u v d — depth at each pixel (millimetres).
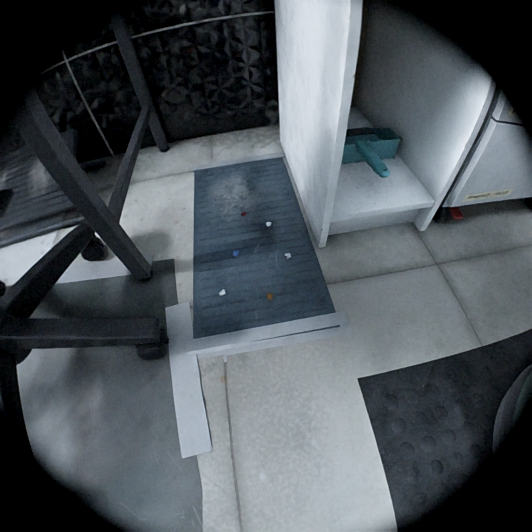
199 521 309
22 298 395
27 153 673
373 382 398
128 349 462
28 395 418
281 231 590
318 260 541
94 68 626
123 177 498
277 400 398
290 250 557
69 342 365
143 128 634
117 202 455
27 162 666
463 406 359
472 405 358
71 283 558
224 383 418
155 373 434
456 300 463
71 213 702
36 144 275
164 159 808
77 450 366
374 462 337
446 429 345
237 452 360
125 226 647
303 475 337
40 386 428
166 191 712
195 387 417
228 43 647
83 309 517
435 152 459
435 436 342
